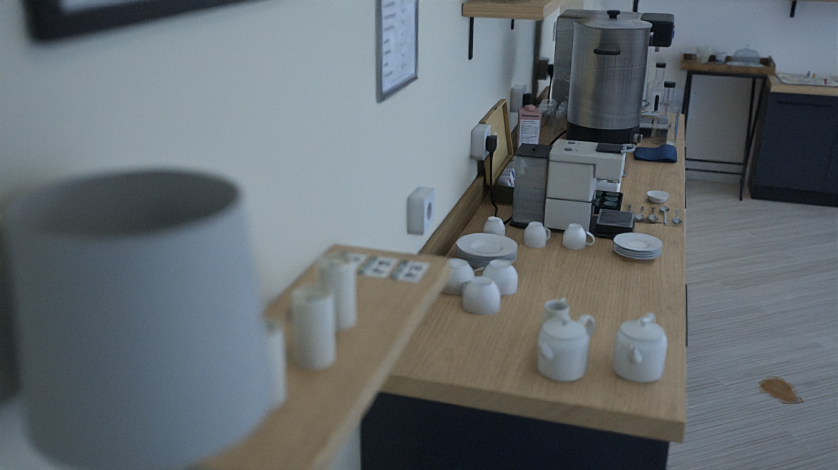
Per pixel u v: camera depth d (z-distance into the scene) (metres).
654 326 1.566
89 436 0.607
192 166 0.933
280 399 0.932
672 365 1.615
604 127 2.655
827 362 3.414
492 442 1.564
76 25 0.693
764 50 5.299
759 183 5.224
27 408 0.637
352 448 1.611
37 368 0.608
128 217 0.734
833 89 4.898
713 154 5.610
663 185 2.658
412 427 1.604
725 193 5.417
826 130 5.007
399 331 1.100
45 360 0.600
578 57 2.642
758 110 5.143
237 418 0.653
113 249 0.566
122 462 0.612
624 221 2.304
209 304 0.612
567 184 2.201
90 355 0.587
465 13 2.050
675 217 2.353
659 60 5.499
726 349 3.505
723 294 4.002
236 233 0.632
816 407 3.105
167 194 0.731
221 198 0.711
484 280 1.830
